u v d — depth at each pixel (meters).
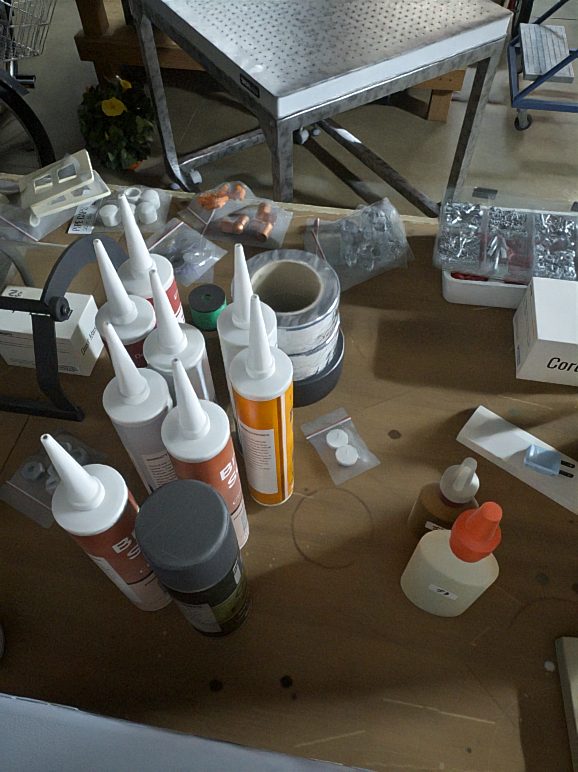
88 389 0.702
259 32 1.479
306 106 1.368
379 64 1.400
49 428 0.670
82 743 0.296
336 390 0.697
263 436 0.486
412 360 0.721
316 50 1.421
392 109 2.702
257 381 0.440
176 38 1.640
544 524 0.597
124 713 0.503
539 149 2.506
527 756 0.482
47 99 2.788
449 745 0.487
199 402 0.430
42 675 0.521
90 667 0.524
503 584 0.563
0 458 0.649
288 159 1.454
